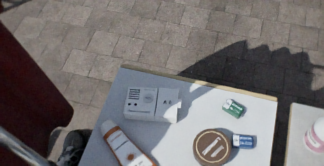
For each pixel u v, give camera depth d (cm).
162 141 72.1
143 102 73.4
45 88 75.1
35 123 81.5
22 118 74.8
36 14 200.5
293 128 74.6
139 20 194.8
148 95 73.9
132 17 196.2
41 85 73.2
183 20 193.5
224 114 74.8
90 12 199.6
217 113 75.0
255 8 196.0
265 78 171.1
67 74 177.2
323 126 63.9
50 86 77.6
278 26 188.3
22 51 65.6
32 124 79.9
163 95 74.1
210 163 66.2
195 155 67.2
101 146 72.1
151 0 202.7
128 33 190.1
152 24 192.8
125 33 190.2
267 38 184.3
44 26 195.5
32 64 68.9
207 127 73.4
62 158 141.9
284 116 159.8
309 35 184.2
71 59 182.2
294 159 70.9
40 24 196.2
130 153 68.2
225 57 178.8
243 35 186.1
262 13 193.8
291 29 186.8
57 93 81.7
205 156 66.9
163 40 186.4
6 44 61.1
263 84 169.3
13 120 70.1
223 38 185.5
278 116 159.9
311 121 75.3
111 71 177.1
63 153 144.9
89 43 187.5
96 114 164.4
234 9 196.3
